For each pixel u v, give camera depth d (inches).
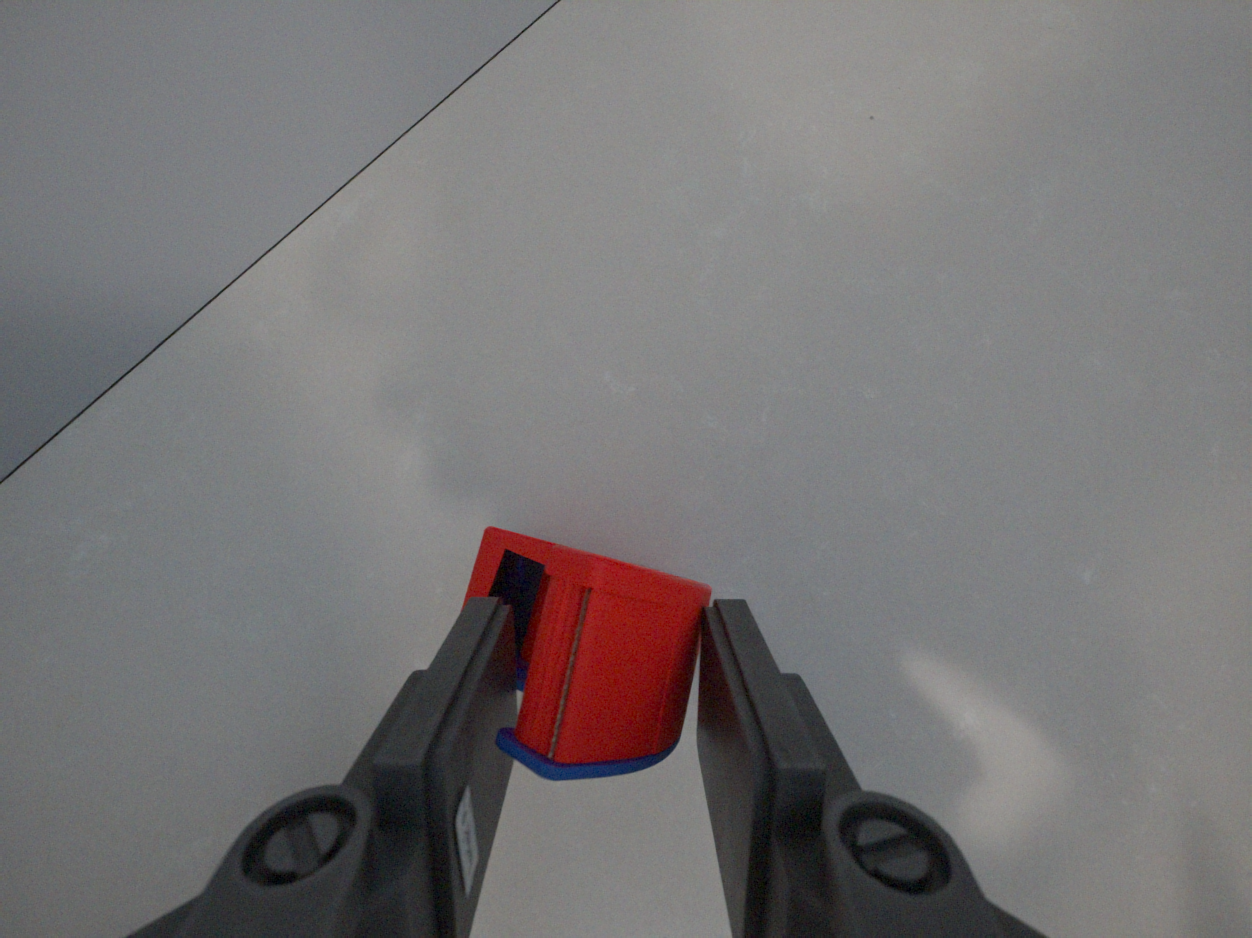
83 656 5.76
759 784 2.23
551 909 5.17
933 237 6.49
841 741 5.40
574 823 5.31
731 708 2.68
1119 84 6.85
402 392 6.26
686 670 3.44
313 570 5.88
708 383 6.19
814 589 5.70
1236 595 5.58
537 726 2.69
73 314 5.51
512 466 6.05
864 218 6.56
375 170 6.88
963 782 5.30
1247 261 6.32
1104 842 5.16
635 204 6.68
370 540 5.93
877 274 6.41
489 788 3.02
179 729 5.58
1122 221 6.46
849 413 6.08
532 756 2.60
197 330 6.49
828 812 2.06
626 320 6.37
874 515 5.84
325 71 5.70
